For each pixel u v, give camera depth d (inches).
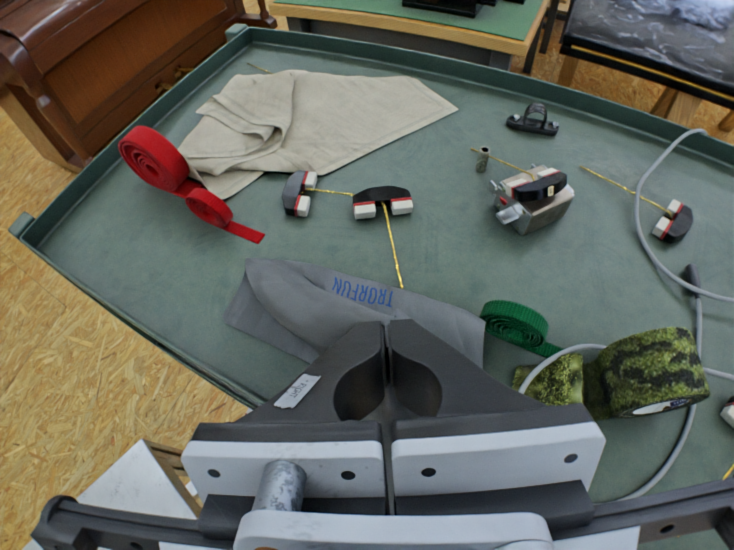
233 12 86.12
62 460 41.82
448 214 13.83
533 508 2.71
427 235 13.43
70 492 39.70
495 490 2.92
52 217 15.27
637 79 71.60
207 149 16.26
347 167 15.52
